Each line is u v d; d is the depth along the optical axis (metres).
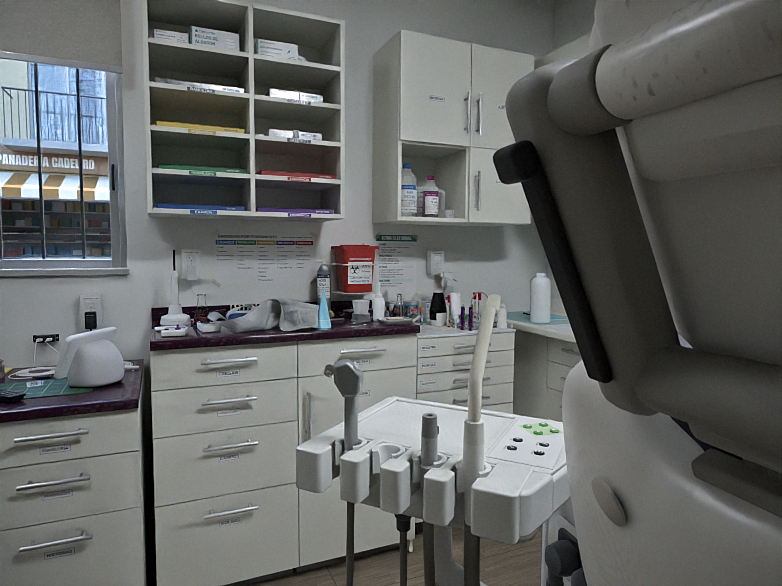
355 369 0.588
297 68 1.970
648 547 0.265
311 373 1.811
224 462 1.712
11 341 1.867
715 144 0.165
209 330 1.746
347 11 2.278
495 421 0.692
